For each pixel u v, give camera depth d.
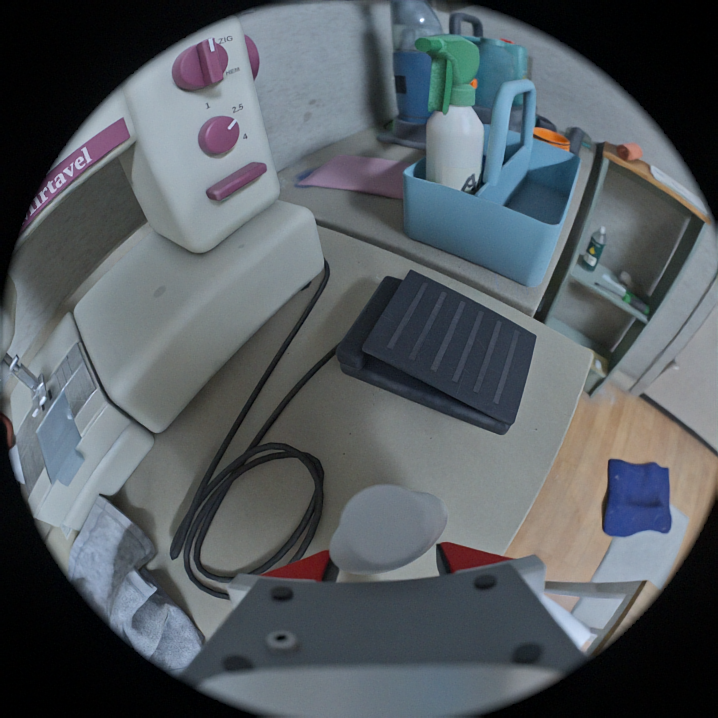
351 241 0.353
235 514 0.208
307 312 0.296
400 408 0.244
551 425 0.224
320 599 0.069
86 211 0.279
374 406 0.247
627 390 1.161
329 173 0.493
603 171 0.574
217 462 0.216
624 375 1.127
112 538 0.181
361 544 0.077
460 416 0.224
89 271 0.324
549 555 0.882
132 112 0.117
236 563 0.188
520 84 0.229
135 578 0.135
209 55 0.108
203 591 0.174
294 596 0.070
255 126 0.193
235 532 0.201
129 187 0.319
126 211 0.336
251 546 0.195
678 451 0.967
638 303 0.771
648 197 0.613
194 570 0.183
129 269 0.247
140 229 0.359
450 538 0.191
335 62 0.446
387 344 0.219
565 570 0.837
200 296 0.214
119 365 0.185
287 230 0.248
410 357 0.216
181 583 0.176
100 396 0.172
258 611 0.061
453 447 0.225
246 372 0.272
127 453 0.201
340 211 0.424
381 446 0.230
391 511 0.082
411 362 0.215
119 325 0.207
